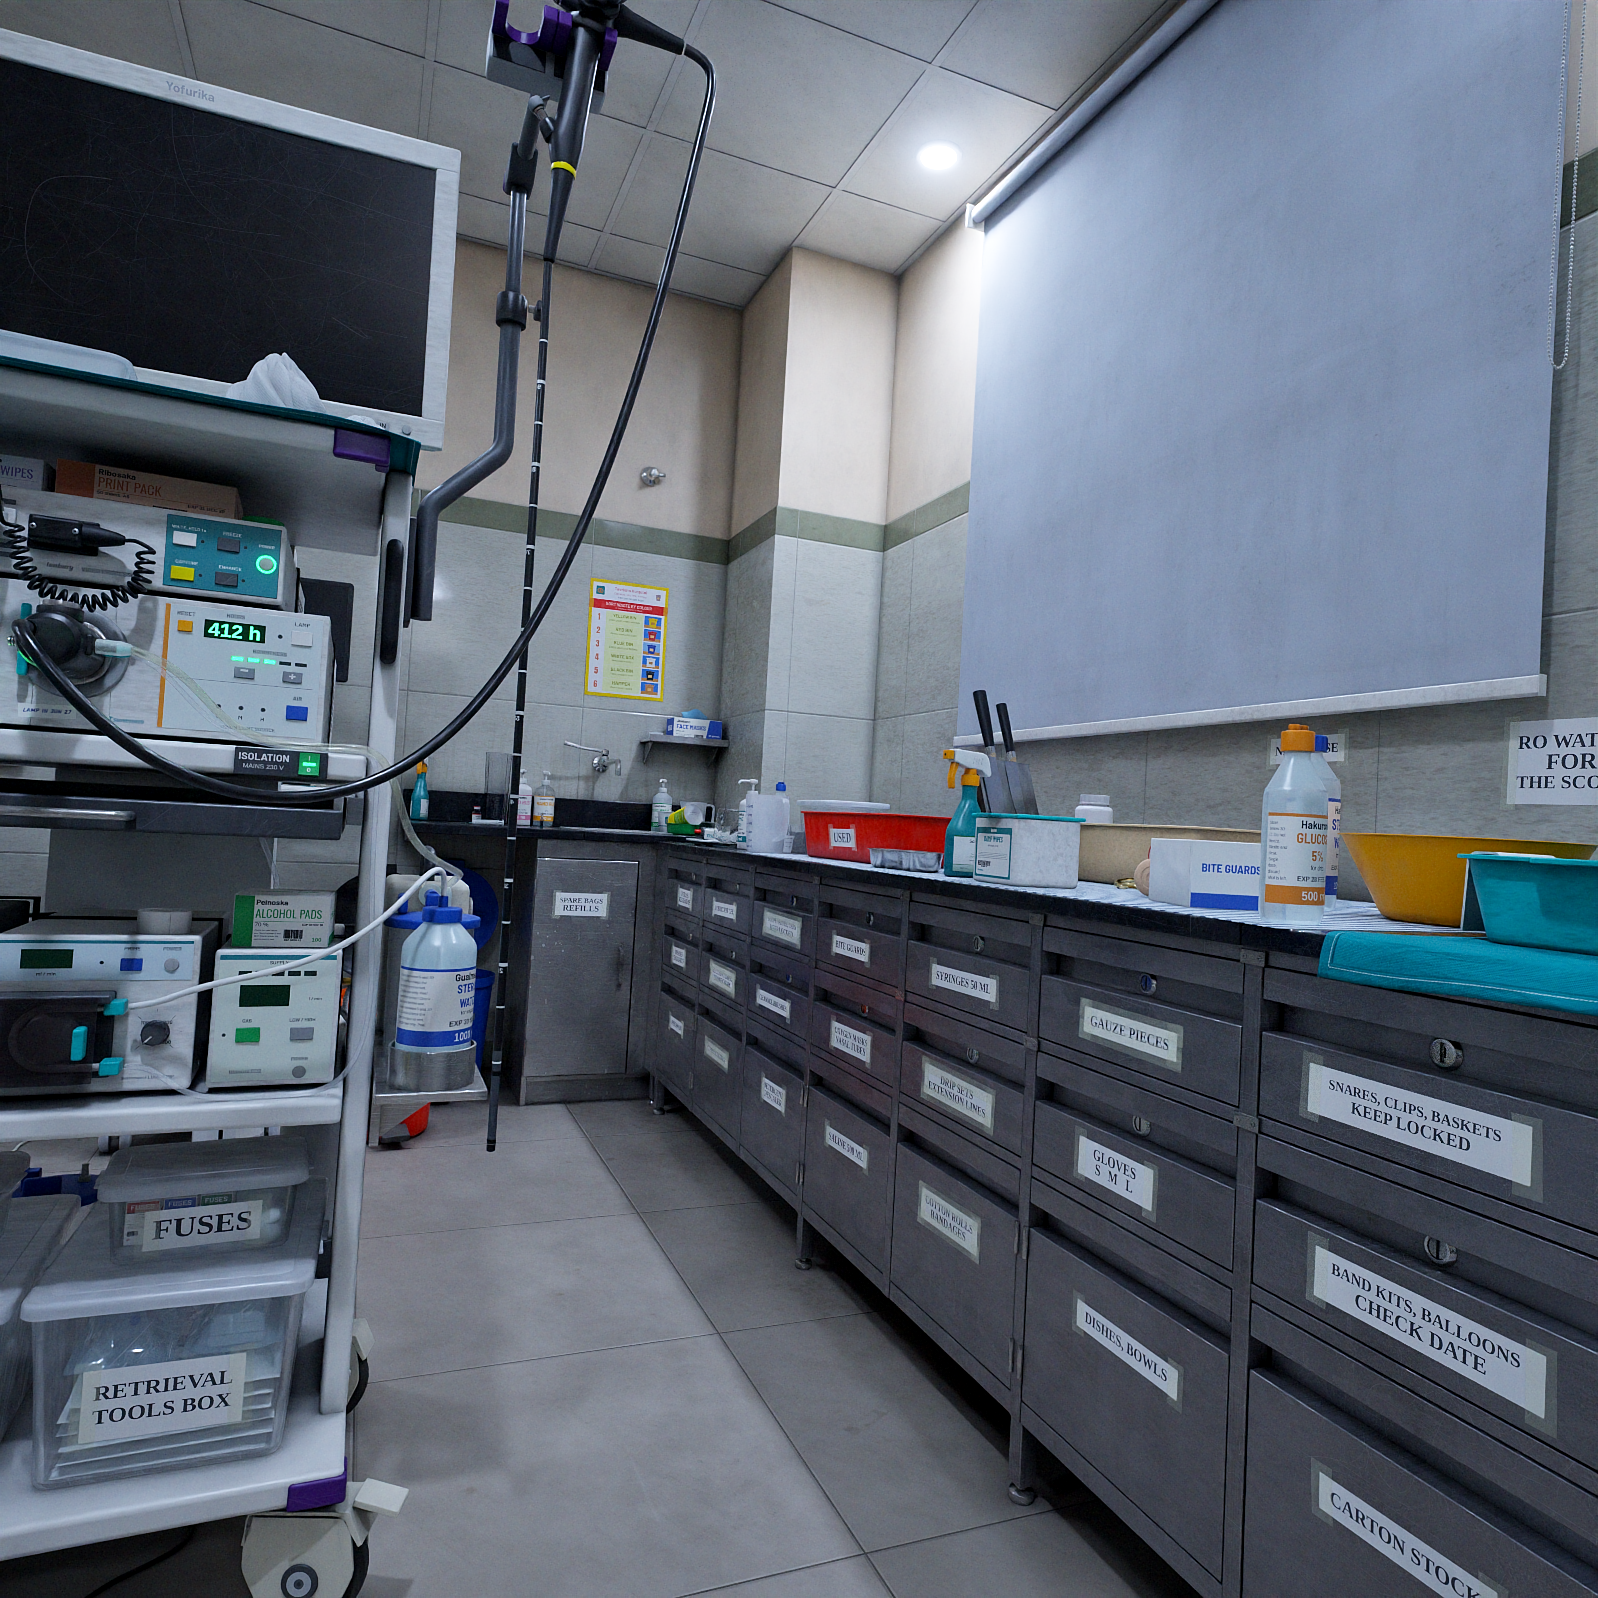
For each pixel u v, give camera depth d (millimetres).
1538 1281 863
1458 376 1736
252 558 1200
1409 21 1870
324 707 1253
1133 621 2427
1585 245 1629
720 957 2842
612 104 3005
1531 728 1649
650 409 4006
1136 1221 1292
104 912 1352
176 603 1172
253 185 1379
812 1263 2243
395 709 1315
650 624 3992
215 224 1370
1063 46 2693
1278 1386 1090
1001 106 2922
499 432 1497
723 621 4105
